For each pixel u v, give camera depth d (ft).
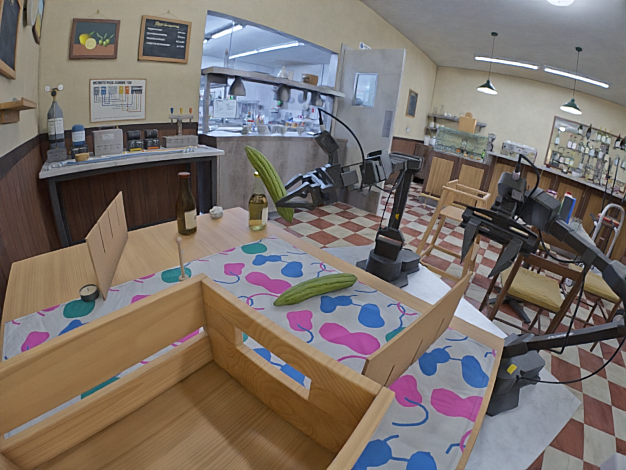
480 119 16.892
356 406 0.630
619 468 0.281
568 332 1.089
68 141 4.452
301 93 27.120
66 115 4.202
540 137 14.389
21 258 1.773
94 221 5.552
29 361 0.428
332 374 0.644
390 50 8.804
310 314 1.548
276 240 2.394
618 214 7.618
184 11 5.201
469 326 1.556
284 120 28.717
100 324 0.622
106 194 5.612
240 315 0.817
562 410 1.415
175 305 0.851
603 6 3.763
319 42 8.965
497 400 1.582
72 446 0.537
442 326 1.361
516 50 10.251
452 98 17.802
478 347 1.375
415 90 16.216
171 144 5.746
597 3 3.822
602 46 5.796
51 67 3.491
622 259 4.160
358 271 2.074
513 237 1.345
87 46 3.891
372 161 1.833
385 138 9.978
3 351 0.739
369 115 10.165
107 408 0.667
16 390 0.385
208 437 0.765
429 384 1.134
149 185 6.470
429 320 1.070
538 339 1.383
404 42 13.270
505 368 1.608
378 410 0.538
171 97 6.033
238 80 7.065
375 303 1.714
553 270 3.307
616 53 5.588
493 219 1.480
